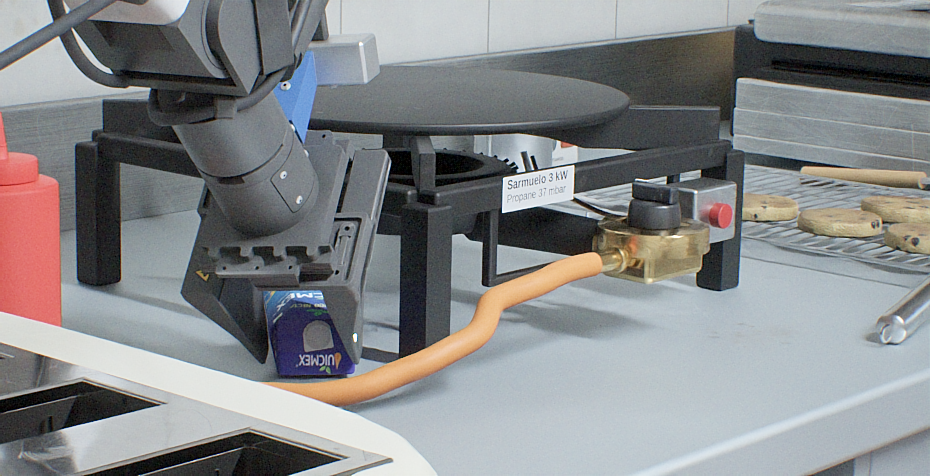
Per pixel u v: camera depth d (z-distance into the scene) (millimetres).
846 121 1976
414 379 1203
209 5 1073
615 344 1366
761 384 1279
